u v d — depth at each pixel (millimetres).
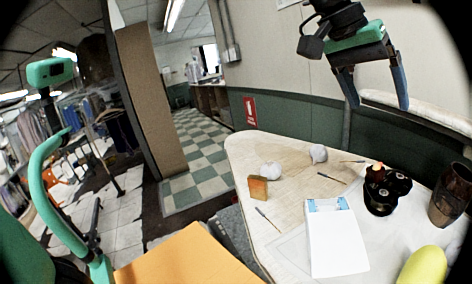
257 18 703
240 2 742
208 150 2697
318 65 539
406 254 130
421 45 173
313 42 112
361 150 497
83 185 2456
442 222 110
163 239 1302
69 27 1437
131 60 1488
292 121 819
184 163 2218
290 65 673
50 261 59
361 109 445
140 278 255
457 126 108
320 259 171
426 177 266
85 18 1493
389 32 242
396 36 229
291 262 201
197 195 1776
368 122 437
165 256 305
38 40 1124
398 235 163
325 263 164
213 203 1626
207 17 3704
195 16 3433
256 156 485
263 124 1094
